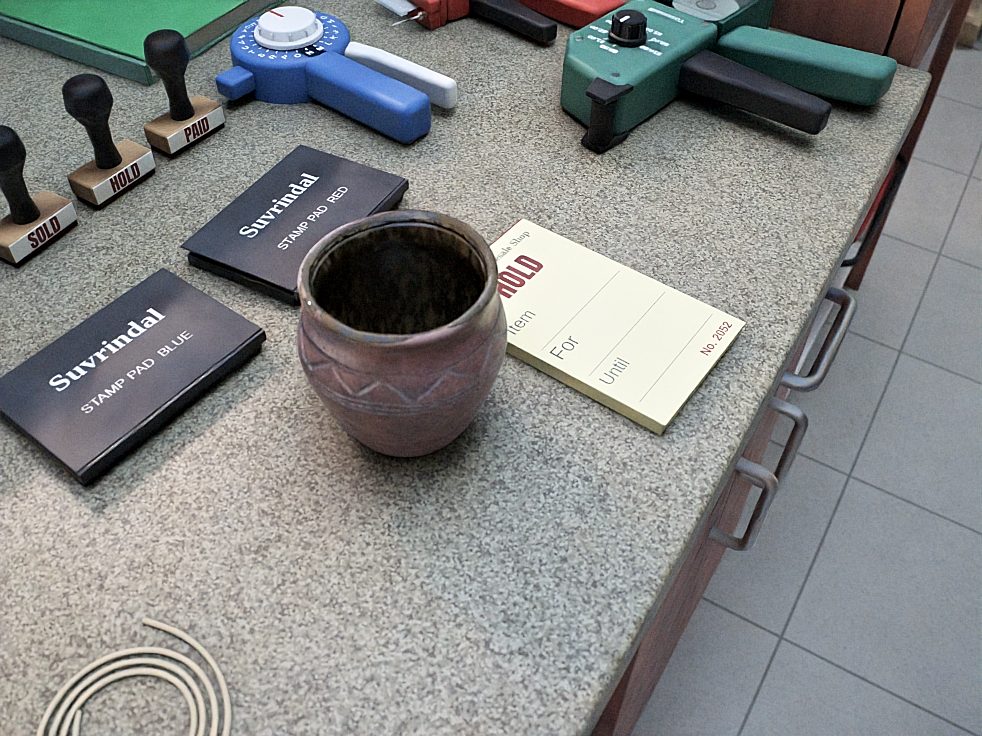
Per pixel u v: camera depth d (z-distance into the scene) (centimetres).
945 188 184.5
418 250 40.3
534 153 57.9
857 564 123.9
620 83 56.1
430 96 60.3
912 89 64.3
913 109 62.6
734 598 120.3
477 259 37.7
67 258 50.4
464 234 38.0
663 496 39.9
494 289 35.5
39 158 57.1
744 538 74.5
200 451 41.3
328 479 40.4
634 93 57.1
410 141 57.8
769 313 48.0
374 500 39.6
